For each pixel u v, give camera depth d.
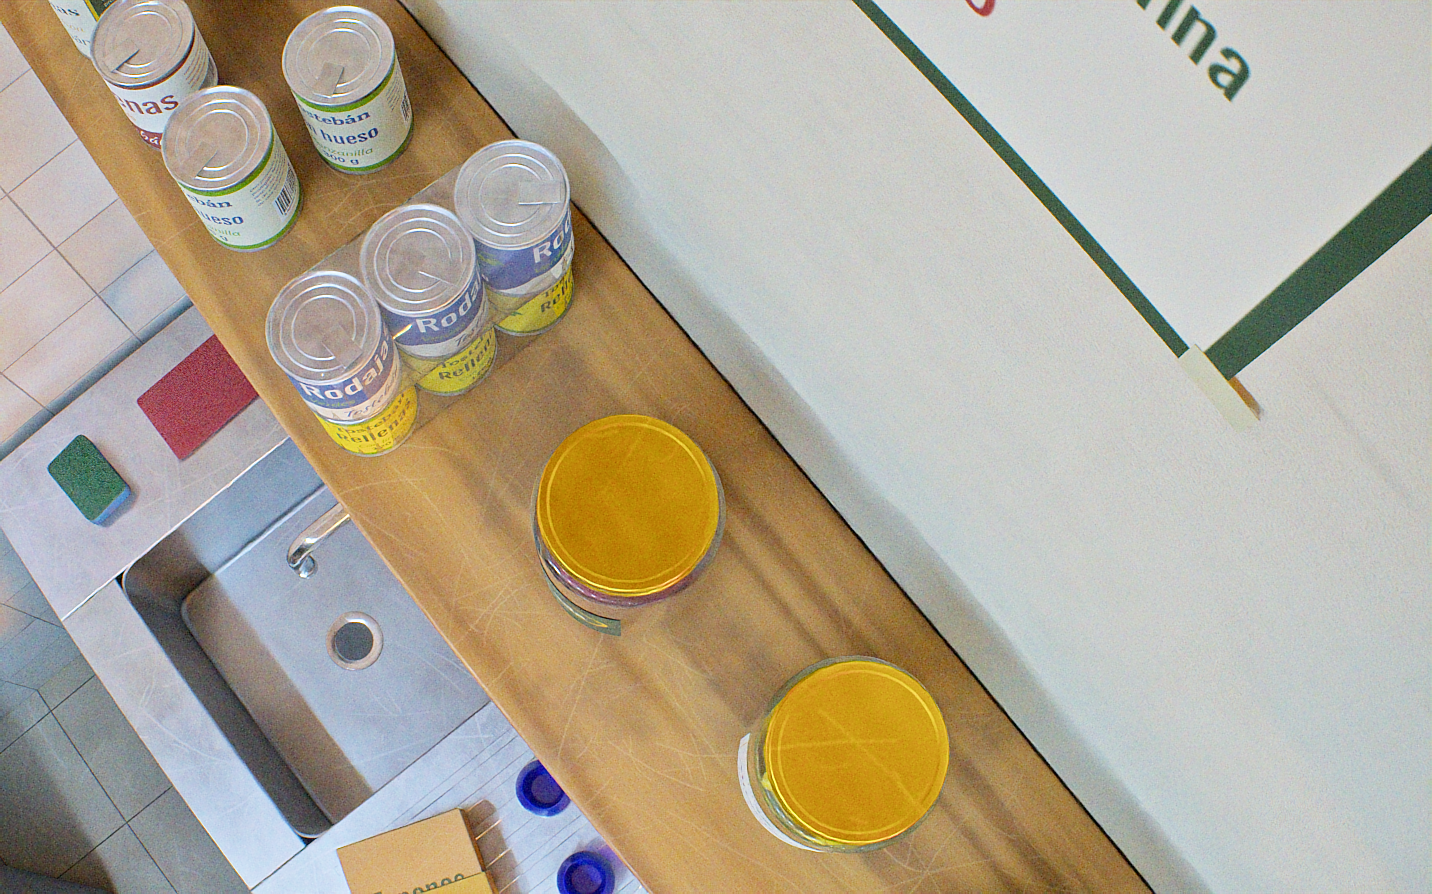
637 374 1.019
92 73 1.063
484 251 0.875
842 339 0.774
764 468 1.007
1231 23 0.350
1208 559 0.572
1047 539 0.711
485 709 1.748
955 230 0.578
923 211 0.592
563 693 0.966
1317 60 0.331
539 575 0.984
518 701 0.963
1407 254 0.354
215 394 1.819
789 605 0.985
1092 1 0.395
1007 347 0.609
